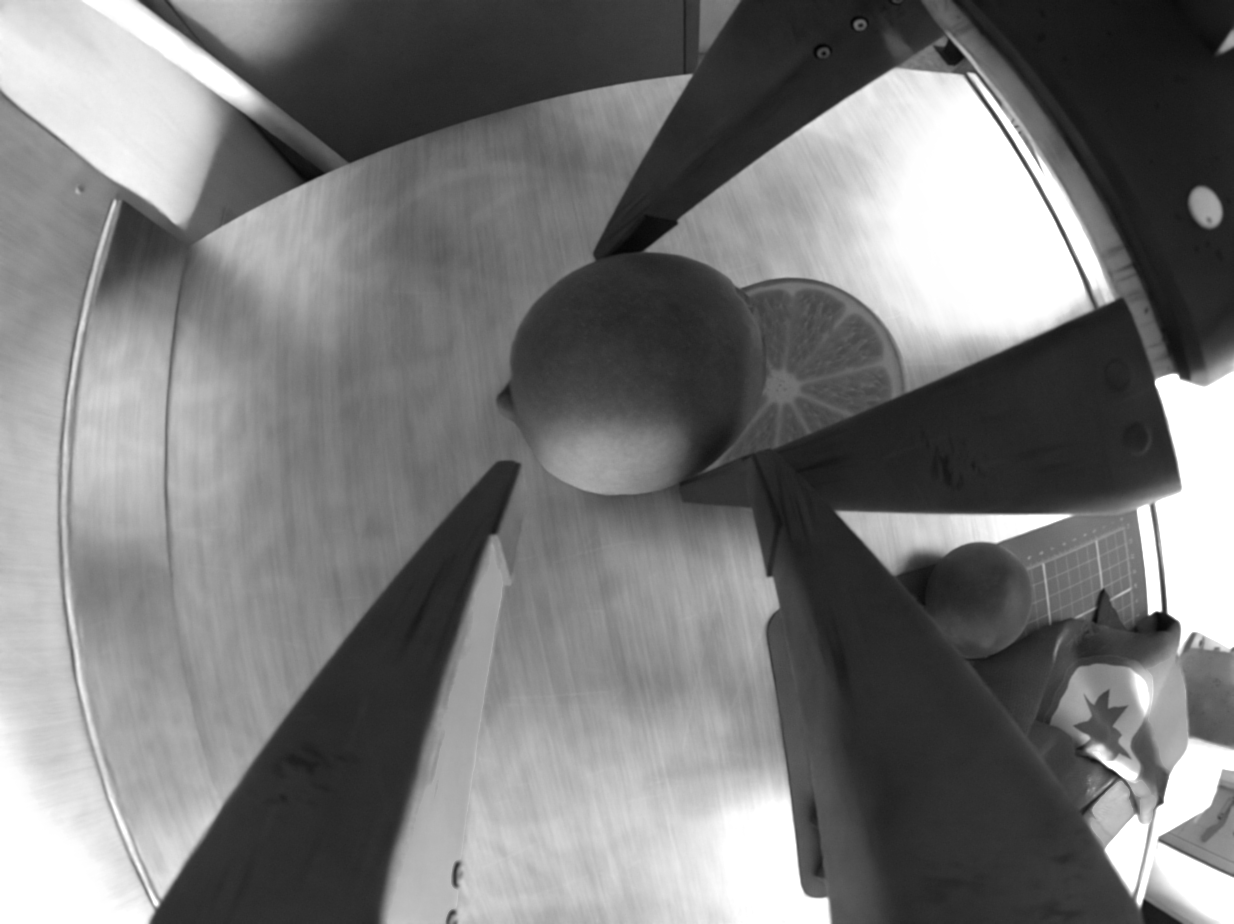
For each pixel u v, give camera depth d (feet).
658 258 0.408
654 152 0.382
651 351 0.373
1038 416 0.211
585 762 0.804
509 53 1.497
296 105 1.405
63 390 0.678
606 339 0.375
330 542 0.901
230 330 1.008
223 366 0.993
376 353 0.955
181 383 1.002
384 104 1.567
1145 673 0.613
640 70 1.695
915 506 0.282
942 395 0.255
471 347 0.939
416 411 0.927
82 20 0.463
